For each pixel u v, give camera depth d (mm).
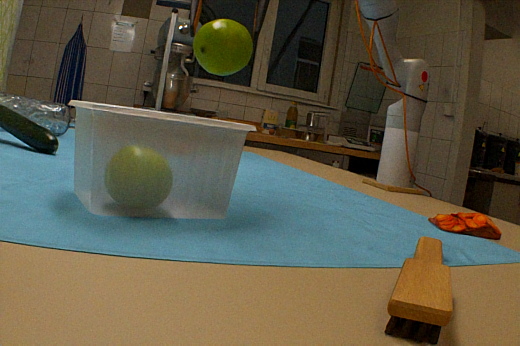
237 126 440
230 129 445
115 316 211
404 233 547
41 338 169
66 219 363
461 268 407
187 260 321
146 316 220
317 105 3379
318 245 427
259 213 538
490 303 305
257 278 310
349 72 3452
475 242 547
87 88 2820
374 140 2994
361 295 303
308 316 255
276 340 218
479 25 2506
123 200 403
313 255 389
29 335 168
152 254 320
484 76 3992
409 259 326
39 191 443
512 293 334
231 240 397
